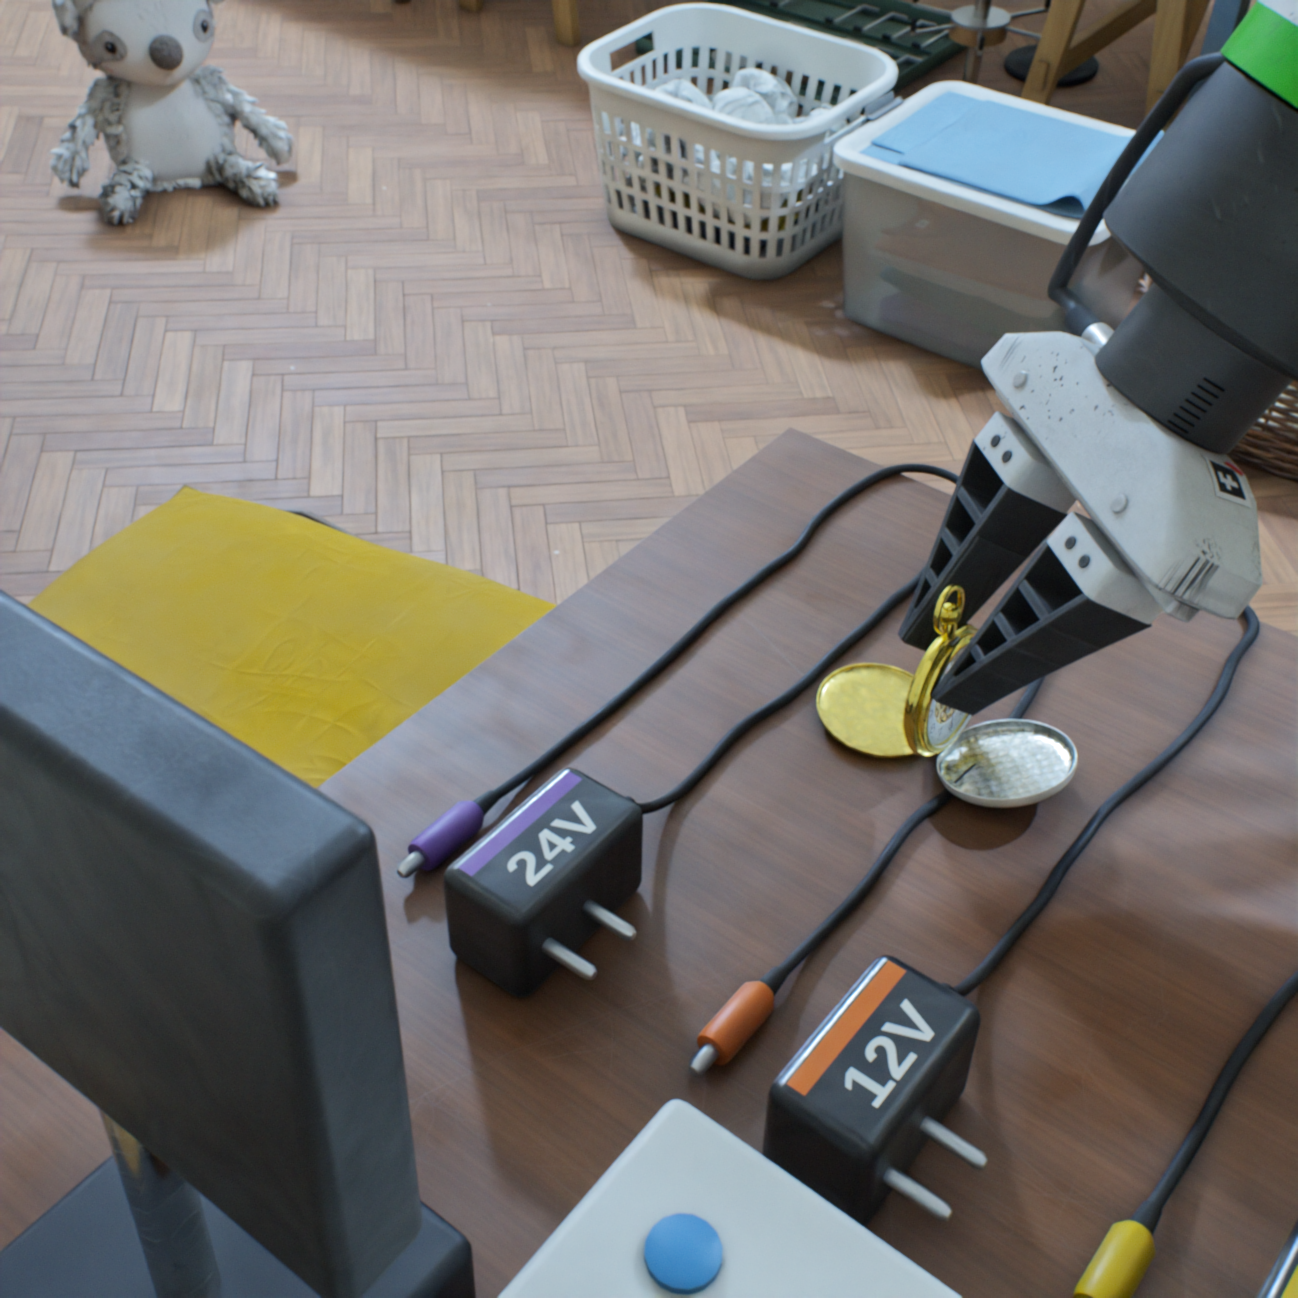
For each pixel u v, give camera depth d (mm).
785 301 2350
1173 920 535
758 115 2355
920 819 562
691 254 2436
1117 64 2973
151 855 238
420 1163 464
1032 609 535
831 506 698
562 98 2859
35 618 270
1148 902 540
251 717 922
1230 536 482
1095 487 500
